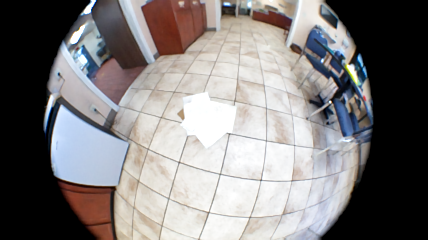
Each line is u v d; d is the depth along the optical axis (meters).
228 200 0.550
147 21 0.854
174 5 0.693
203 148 0.748
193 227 0.444
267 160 0.656
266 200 0.505
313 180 0.463
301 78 1.067
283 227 0.310
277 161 0.638
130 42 0.973
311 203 0.338
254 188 0.570
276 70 1.137
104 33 0.629
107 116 0.849
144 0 0.520
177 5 0.735
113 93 1.227
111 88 1.326
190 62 1.291
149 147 0.773
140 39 0.981
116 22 0.541
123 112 0.991
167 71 1.244
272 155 0.667
